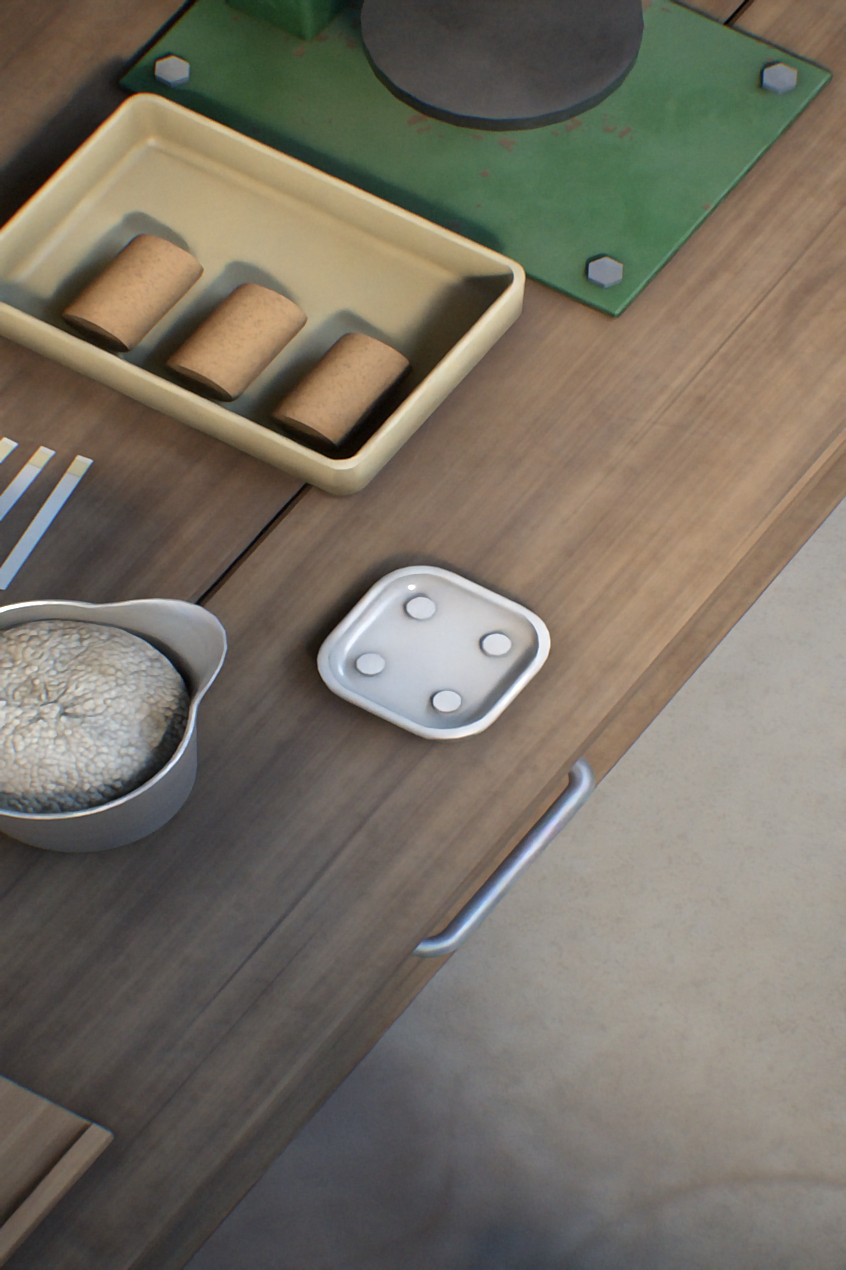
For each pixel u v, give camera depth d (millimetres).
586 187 1358
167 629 1202
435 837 1283
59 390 1340
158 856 1280
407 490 1326
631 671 1303
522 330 1347
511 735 1295
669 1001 2162
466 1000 2162
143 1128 1248
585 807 2202
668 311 1350
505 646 1298
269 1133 1958
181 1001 1263
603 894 2184
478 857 1281
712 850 2193
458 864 1279
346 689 1286
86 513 1323
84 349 1298
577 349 1345
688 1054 2151
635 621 1309
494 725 1296
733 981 2166
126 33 1389
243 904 1275
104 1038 1259
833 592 2248
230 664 1304
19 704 1189
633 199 1357
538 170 1361
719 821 2199
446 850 1281
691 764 2211
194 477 1328
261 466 1329
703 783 2207
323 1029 1260
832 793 2205
